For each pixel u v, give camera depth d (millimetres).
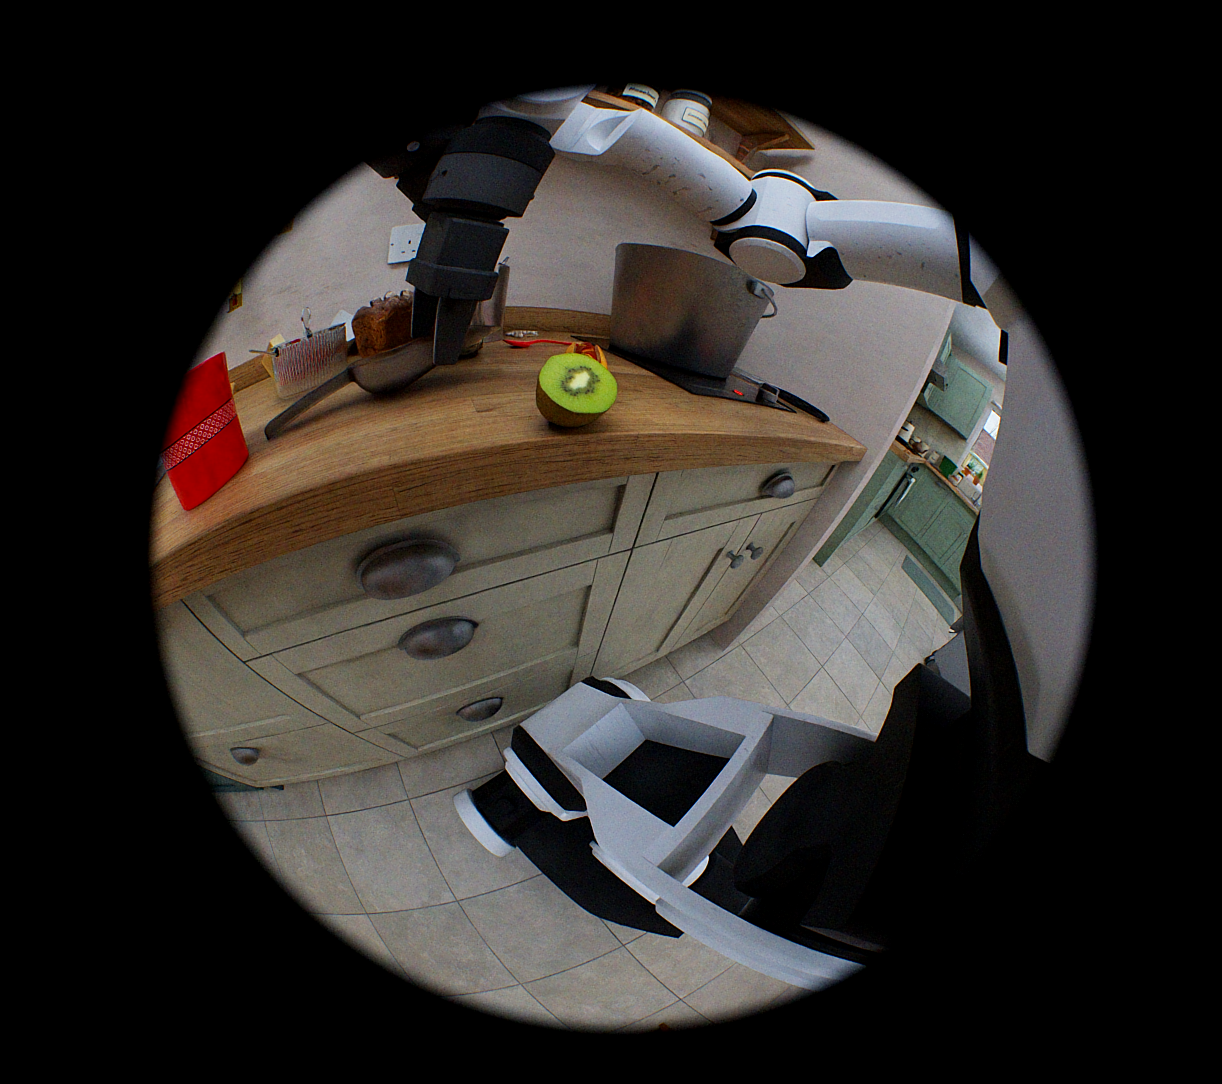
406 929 248
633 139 78
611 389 187
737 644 1216
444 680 402
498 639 401
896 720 93
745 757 170
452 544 252
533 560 316
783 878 81
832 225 113
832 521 692
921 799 50
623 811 159
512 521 274
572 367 176
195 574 61
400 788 573
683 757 245
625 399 270
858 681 1181
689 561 546
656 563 466
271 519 98
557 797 276
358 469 125
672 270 325
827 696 1099
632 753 293
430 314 200
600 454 213
